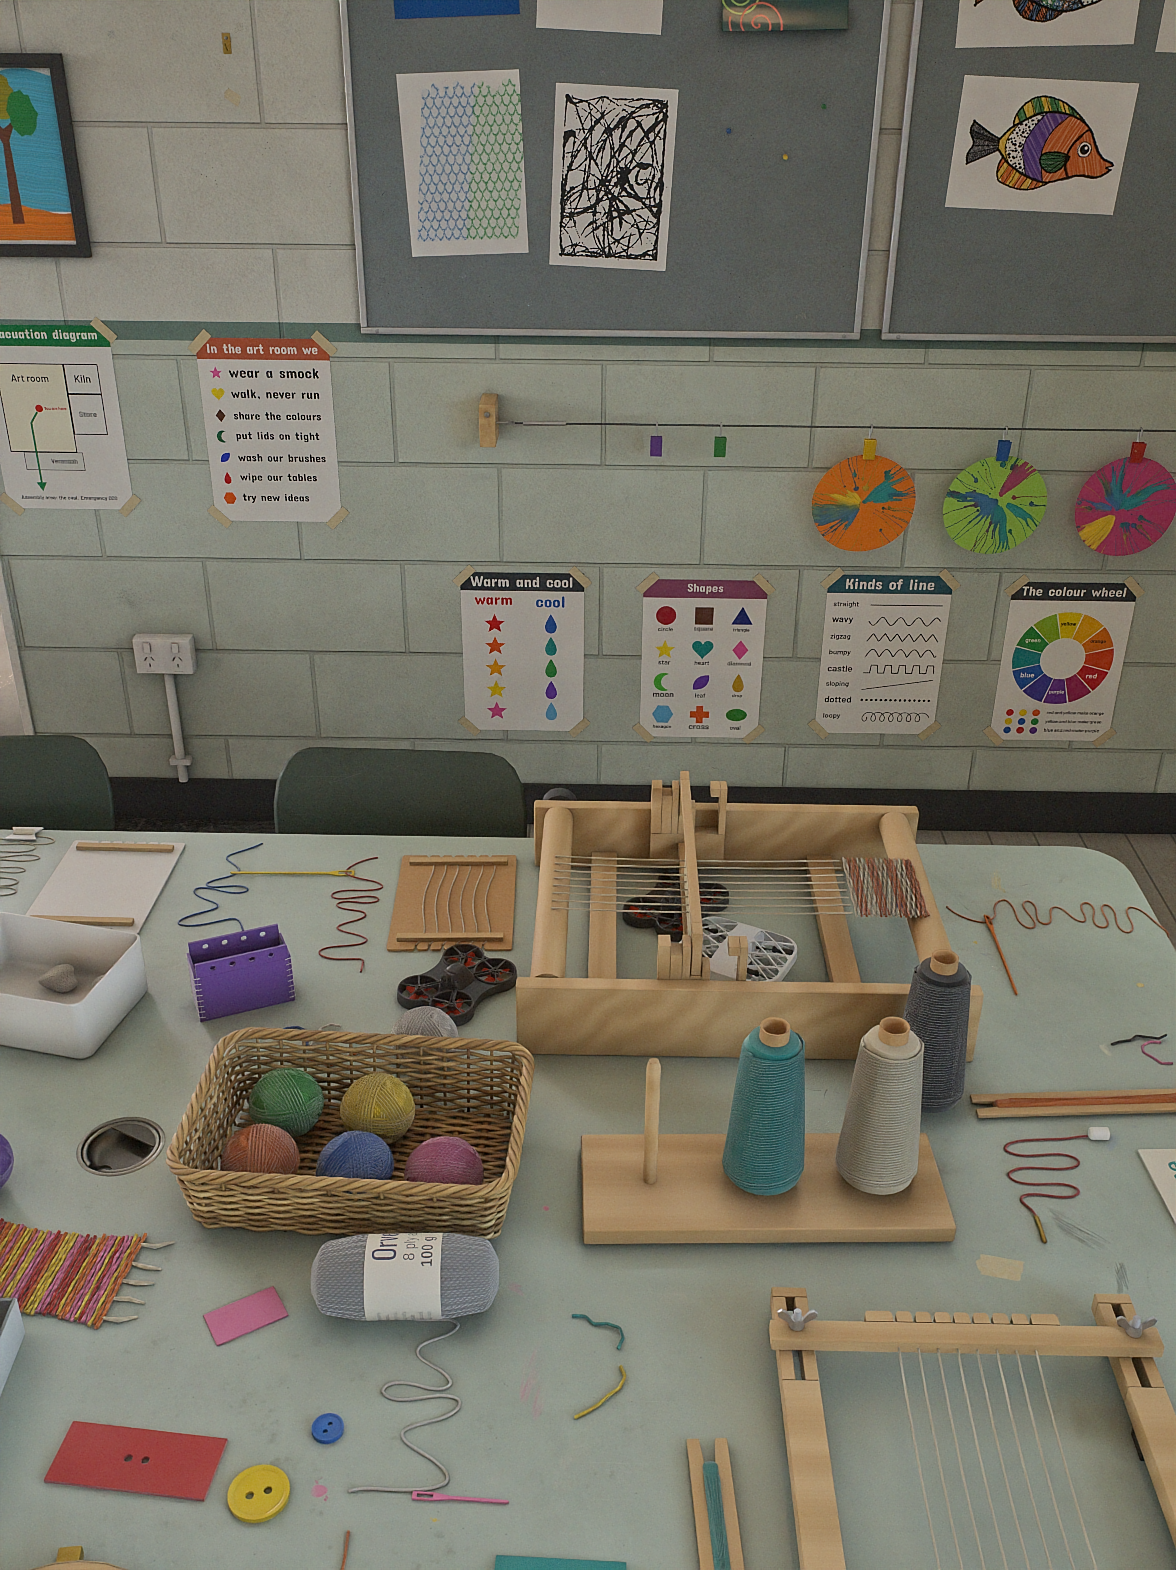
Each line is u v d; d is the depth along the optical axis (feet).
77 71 8.323
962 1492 3.493
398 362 9.076
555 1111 4.651
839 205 8.549
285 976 5.080
